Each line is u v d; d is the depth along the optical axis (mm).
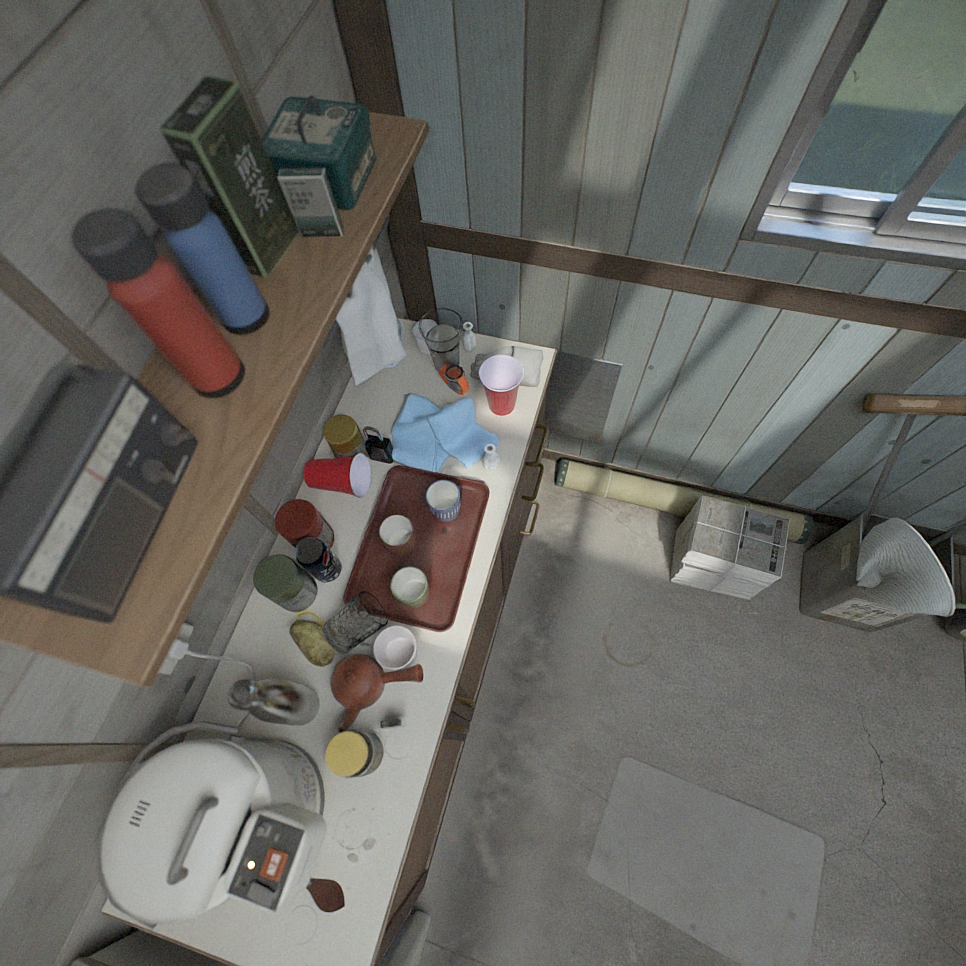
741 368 1390
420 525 1142
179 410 681
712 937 1497
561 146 1020
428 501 1095
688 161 981
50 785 747
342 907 888
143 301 539
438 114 1033
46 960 831
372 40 951
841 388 1357
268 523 1112
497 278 1356
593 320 1389
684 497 1902
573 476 1963
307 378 1129
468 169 1116
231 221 680
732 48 826
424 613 1069
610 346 1456
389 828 931
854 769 1637
